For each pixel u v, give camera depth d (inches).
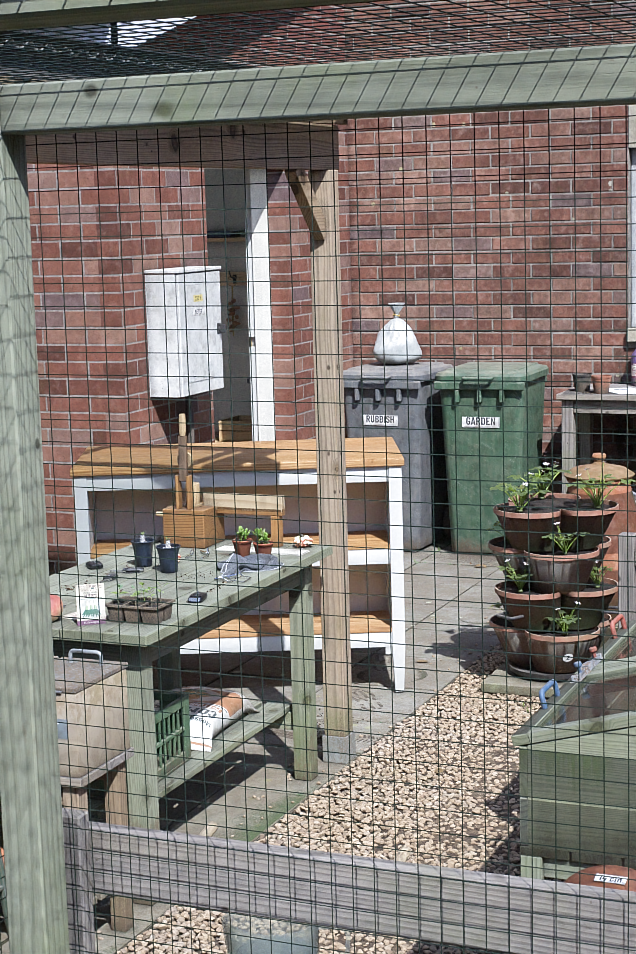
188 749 199.21
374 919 65.87
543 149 365.65
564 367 371.15
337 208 217.34
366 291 386.36
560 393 351.32
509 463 351.22
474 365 358.53
